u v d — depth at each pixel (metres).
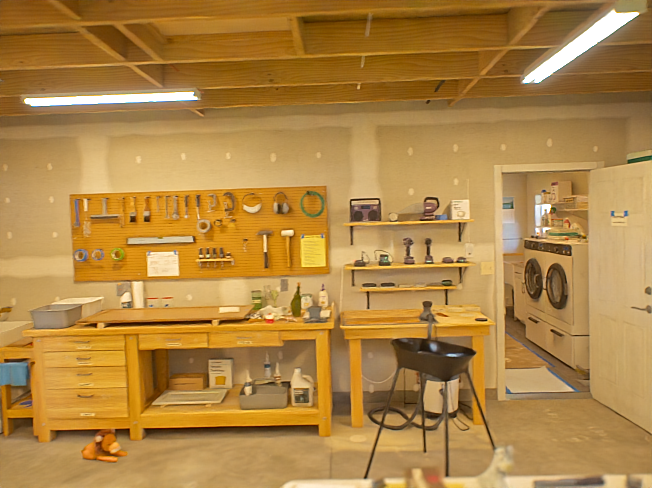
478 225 4.559
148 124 4.595
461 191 4.549
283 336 3.944
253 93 4.142
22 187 4.653
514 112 4.503
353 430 4.076
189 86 3.546
